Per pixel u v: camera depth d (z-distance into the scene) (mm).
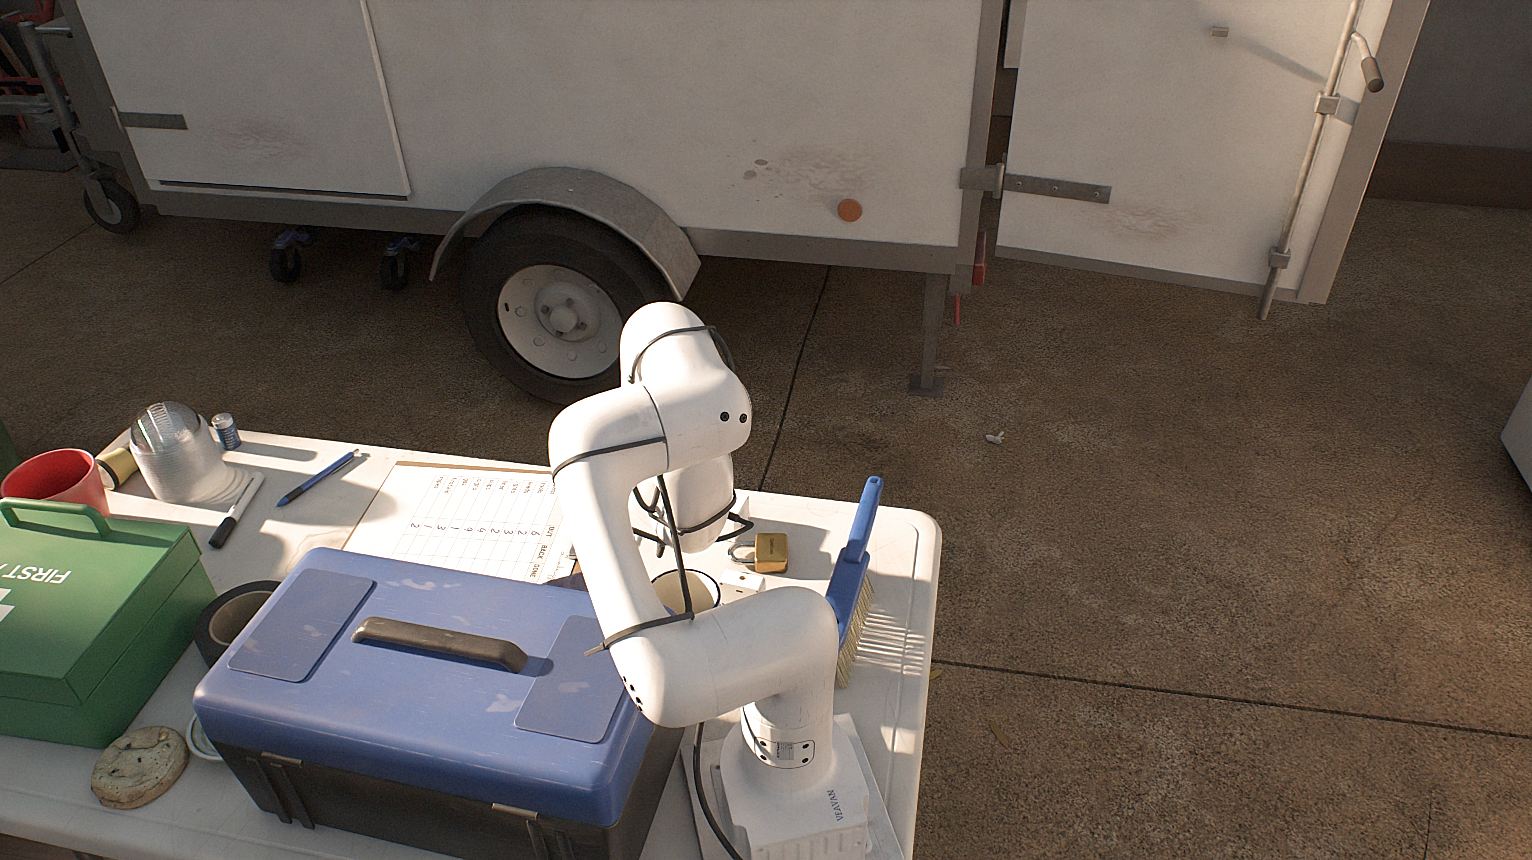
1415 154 3594
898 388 2814
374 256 3493
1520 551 2266
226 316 3196
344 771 887
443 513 1330
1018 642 2094
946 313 3122
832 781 911
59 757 1043
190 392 2866
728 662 771
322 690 886
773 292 3243
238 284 3359
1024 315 3105
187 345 3064
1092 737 1908
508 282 2540
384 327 3122
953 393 2791
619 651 776
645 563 1256
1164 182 2188
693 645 772
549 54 2348
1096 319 3080
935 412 2724
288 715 868
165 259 3514
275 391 2861
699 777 868
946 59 2181
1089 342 2980
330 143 2573
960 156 2303
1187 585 2209
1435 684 1982
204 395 2853
